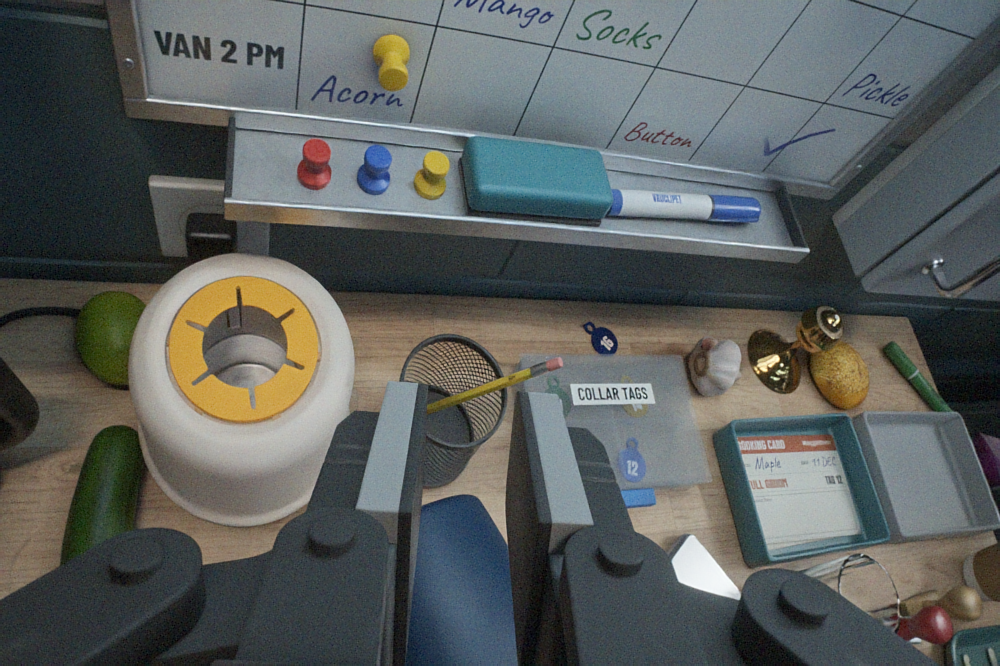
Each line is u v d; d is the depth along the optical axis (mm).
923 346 953
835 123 471
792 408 700
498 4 352
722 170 497
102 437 444
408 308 606
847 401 703
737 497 611
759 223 508
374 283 602
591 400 580
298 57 363
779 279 704
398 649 82
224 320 439
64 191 443
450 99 406
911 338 814
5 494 443
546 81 404
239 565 70
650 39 385
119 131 406
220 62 357
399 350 585
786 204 516
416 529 96
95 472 430
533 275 629
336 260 563
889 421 719
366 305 594
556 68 396
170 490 441
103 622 55
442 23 357
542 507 79
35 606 55
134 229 489
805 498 641
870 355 776
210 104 378
